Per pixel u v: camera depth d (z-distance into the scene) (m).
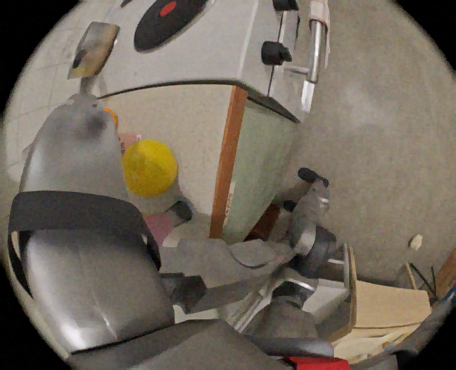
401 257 0.788
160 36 0.146
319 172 0.960
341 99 0.759
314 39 0.180
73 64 0.084
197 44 0.142
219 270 0.056
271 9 0.123
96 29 0.113
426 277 0.615
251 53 0.139
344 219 0.965
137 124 0.218
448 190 0.445
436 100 0.327
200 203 0.207
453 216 0.409
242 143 0.277
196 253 0.058
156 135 0.206
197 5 0.110
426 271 0.622
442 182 0.485
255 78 0.170
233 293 0.061
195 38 0.139
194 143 0.184
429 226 0.609
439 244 0.532
